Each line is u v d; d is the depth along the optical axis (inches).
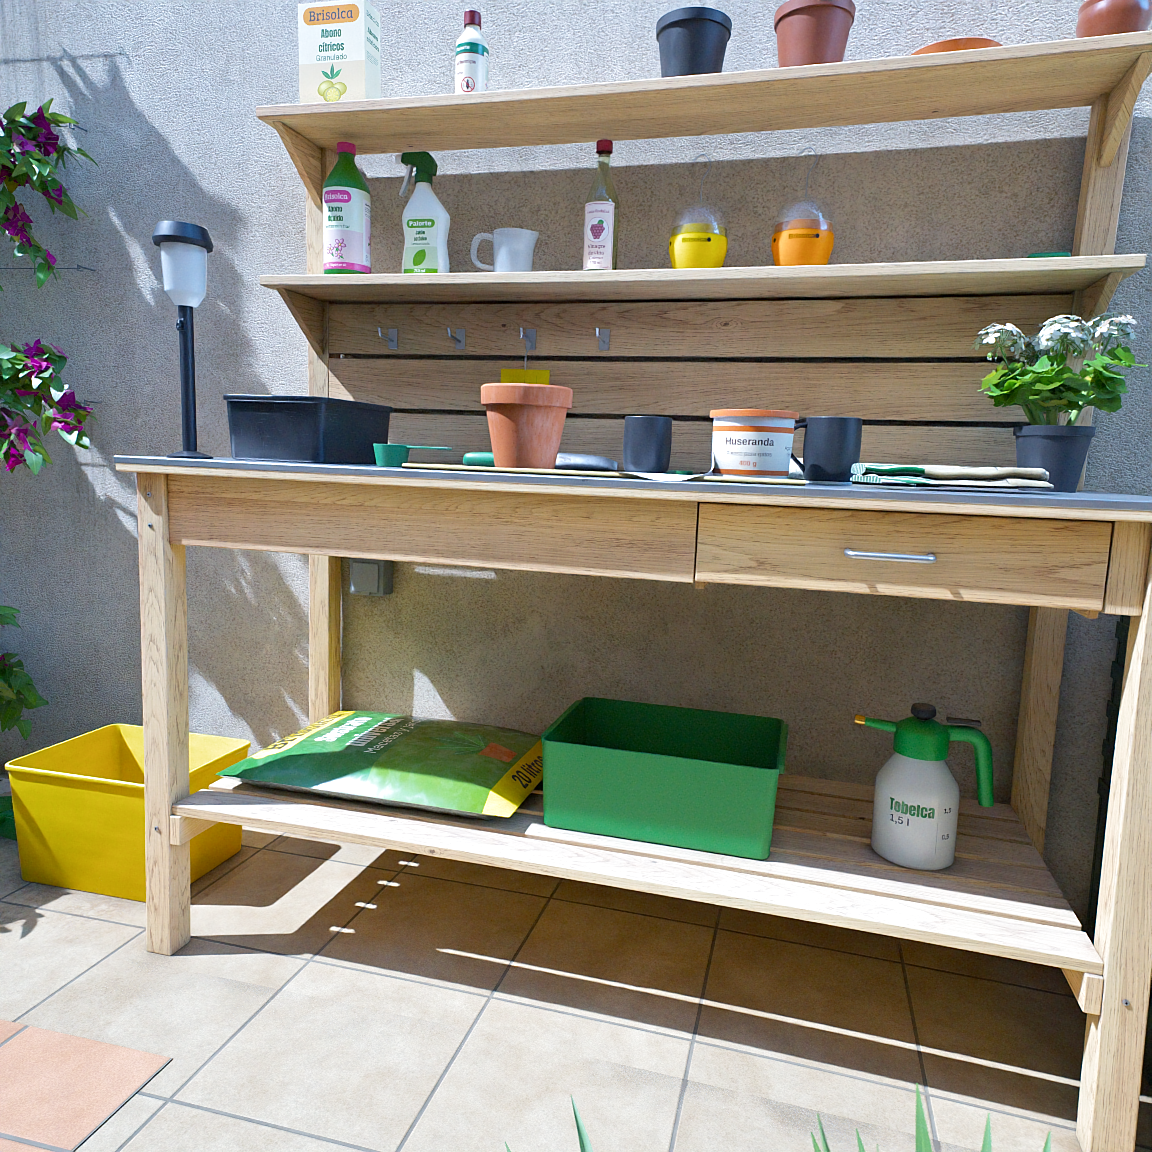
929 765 52.33
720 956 61.12
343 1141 44.05
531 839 54.33
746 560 46.10
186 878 59.87
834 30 55.60
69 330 81.43
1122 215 58.37
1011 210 59.98
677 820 53.61
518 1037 51.97
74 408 75.63
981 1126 46.90
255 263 75.61
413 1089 47.60
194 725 83.02
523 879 70.87
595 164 66.97
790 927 65.31
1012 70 52.72
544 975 58.09
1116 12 51.57
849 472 51.22
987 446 59.69
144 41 75.86
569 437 67.38
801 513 45.07
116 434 81.46
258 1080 47.99
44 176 74.27
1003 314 58.53
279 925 63.06
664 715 64.11
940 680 64.69
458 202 70.18
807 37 55.68
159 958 58.80
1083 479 58.43
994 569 42.97
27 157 71.42
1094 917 60.55
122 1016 52.98
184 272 53.40
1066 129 58.65
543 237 68.68
